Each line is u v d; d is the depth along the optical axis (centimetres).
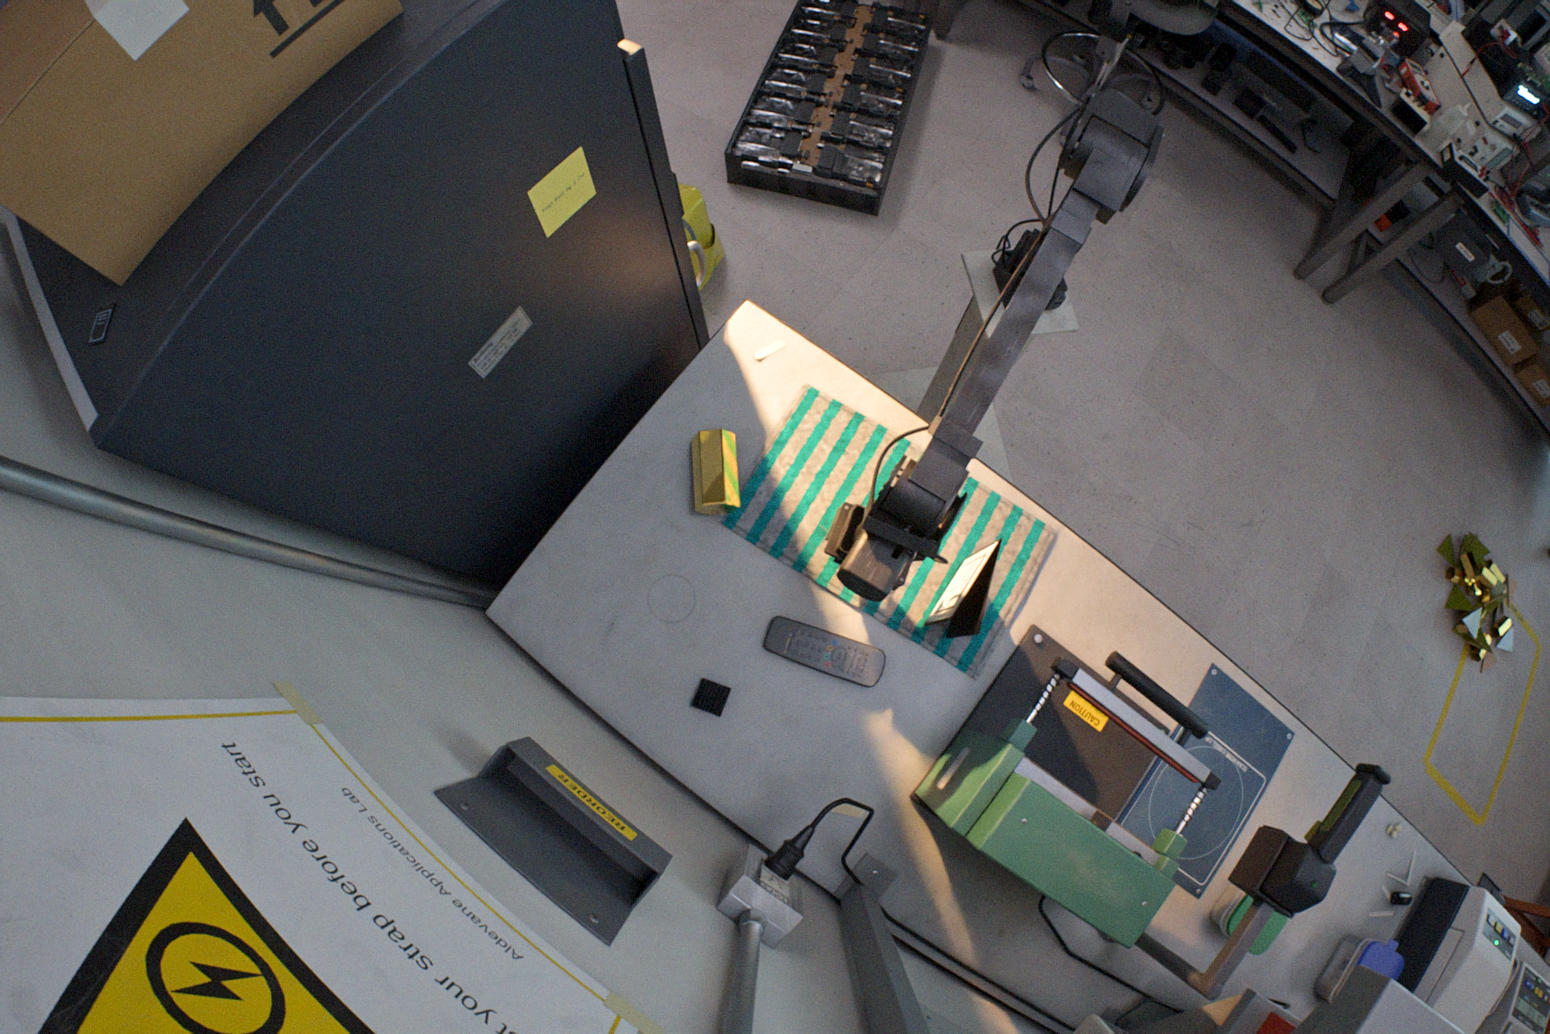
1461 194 121.5
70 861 13.8
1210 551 180.6
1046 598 89.7
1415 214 188.4
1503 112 103.3
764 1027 40.4
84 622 23.9
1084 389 191.9
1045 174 209.8
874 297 198.9
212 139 33.1
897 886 81.6
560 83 48.5
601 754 76.7
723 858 71.6
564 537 92.4
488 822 42.5
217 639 34.4
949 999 70.1
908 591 89.8
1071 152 59.1
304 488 52.9
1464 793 158.2
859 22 210.6
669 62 223.4
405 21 37.8
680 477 94.1
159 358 32.6
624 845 47.4
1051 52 224.9
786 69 204.6
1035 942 79.1
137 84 25.5
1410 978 66.4
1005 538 91.1
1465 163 115.3
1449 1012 57.2
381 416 57.1
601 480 94.1
